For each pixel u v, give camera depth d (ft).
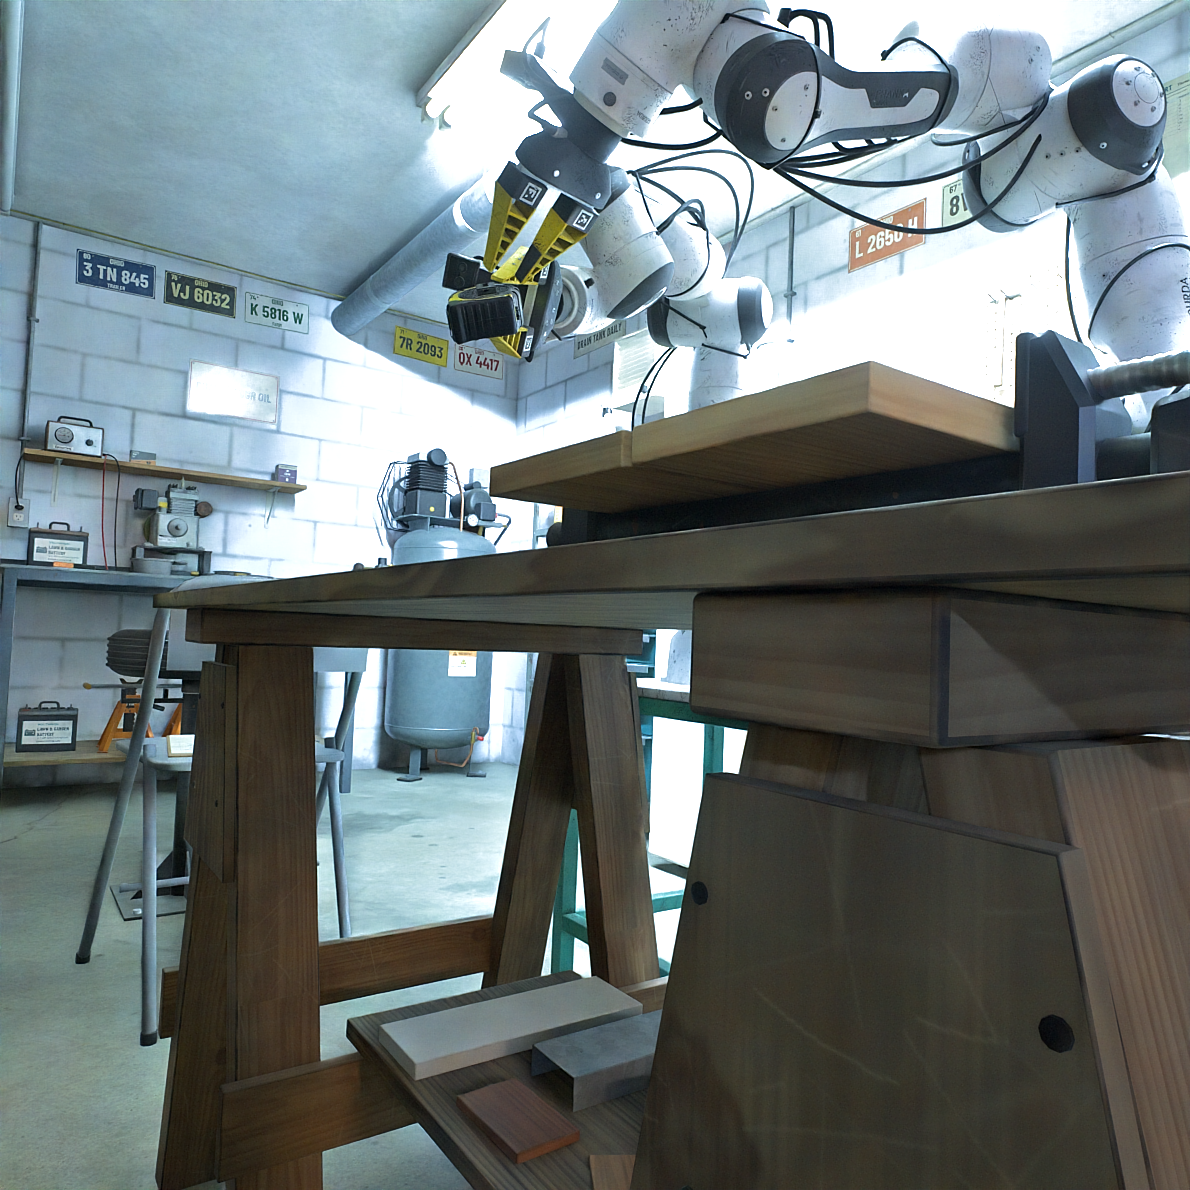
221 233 12.002
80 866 8.088
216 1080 3.527
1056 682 0.748
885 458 1.252
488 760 15.713
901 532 0.651
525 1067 2.684
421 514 13.741
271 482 12.985
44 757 10.431
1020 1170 0.657
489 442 15.843
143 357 12.628
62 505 12.019
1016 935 0.671
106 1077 4.390
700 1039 0.949
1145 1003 0.678
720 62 2.534
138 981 5.570
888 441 1.148
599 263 3.734
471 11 7.520
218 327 13.221
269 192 10.810
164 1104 3.535
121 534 12.425
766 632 0.803
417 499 13.714
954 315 8.781
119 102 9.053
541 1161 2.207
